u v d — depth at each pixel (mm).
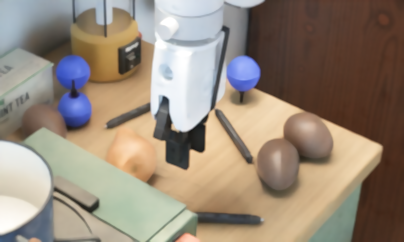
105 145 1264
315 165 1241
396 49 1780
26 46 1426
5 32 1372
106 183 1081
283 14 1923
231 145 1272
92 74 1381
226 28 987
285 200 1181
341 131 1306
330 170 1233
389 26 1765
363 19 1797
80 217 1023
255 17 1977
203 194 1186
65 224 1015
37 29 1432
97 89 1375
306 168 1235
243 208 1166
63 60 1305
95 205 1035
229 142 1278
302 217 1155
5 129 1264
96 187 1074
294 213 1160
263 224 1142
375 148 1275
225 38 987
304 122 1223
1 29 1362
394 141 1890
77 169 1100
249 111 1339
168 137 1010
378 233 2041
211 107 1033
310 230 1152
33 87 1285
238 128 1305
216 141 1279
